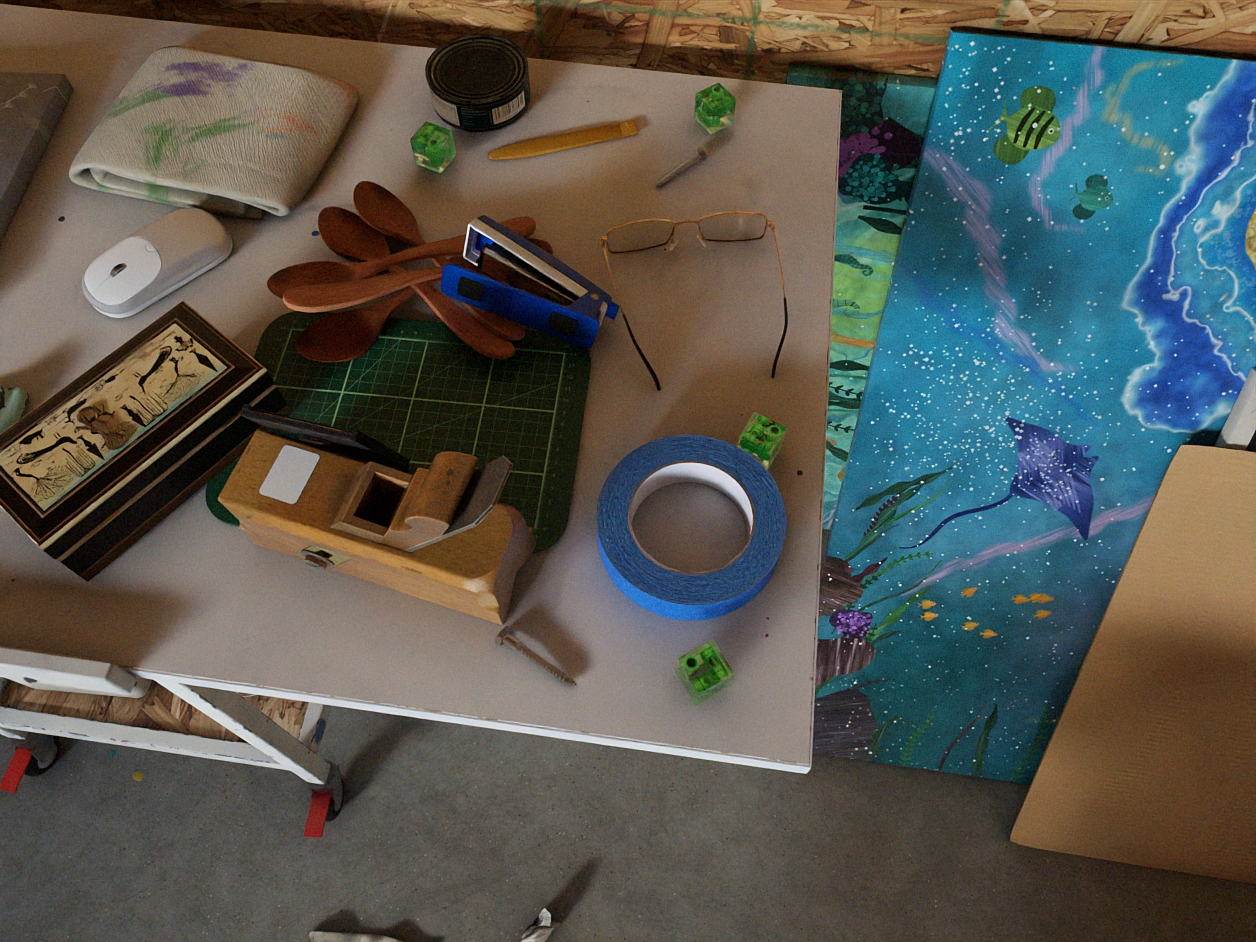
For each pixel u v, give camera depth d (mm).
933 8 800
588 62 895
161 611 576
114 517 570
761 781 1286
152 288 682
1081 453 1000
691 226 736
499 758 1297
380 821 1255
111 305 676
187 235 698
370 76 816
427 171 761
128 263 685
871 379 982
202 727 1141
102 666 542
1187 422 967
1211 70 792
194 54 785
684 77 820
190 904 1204
